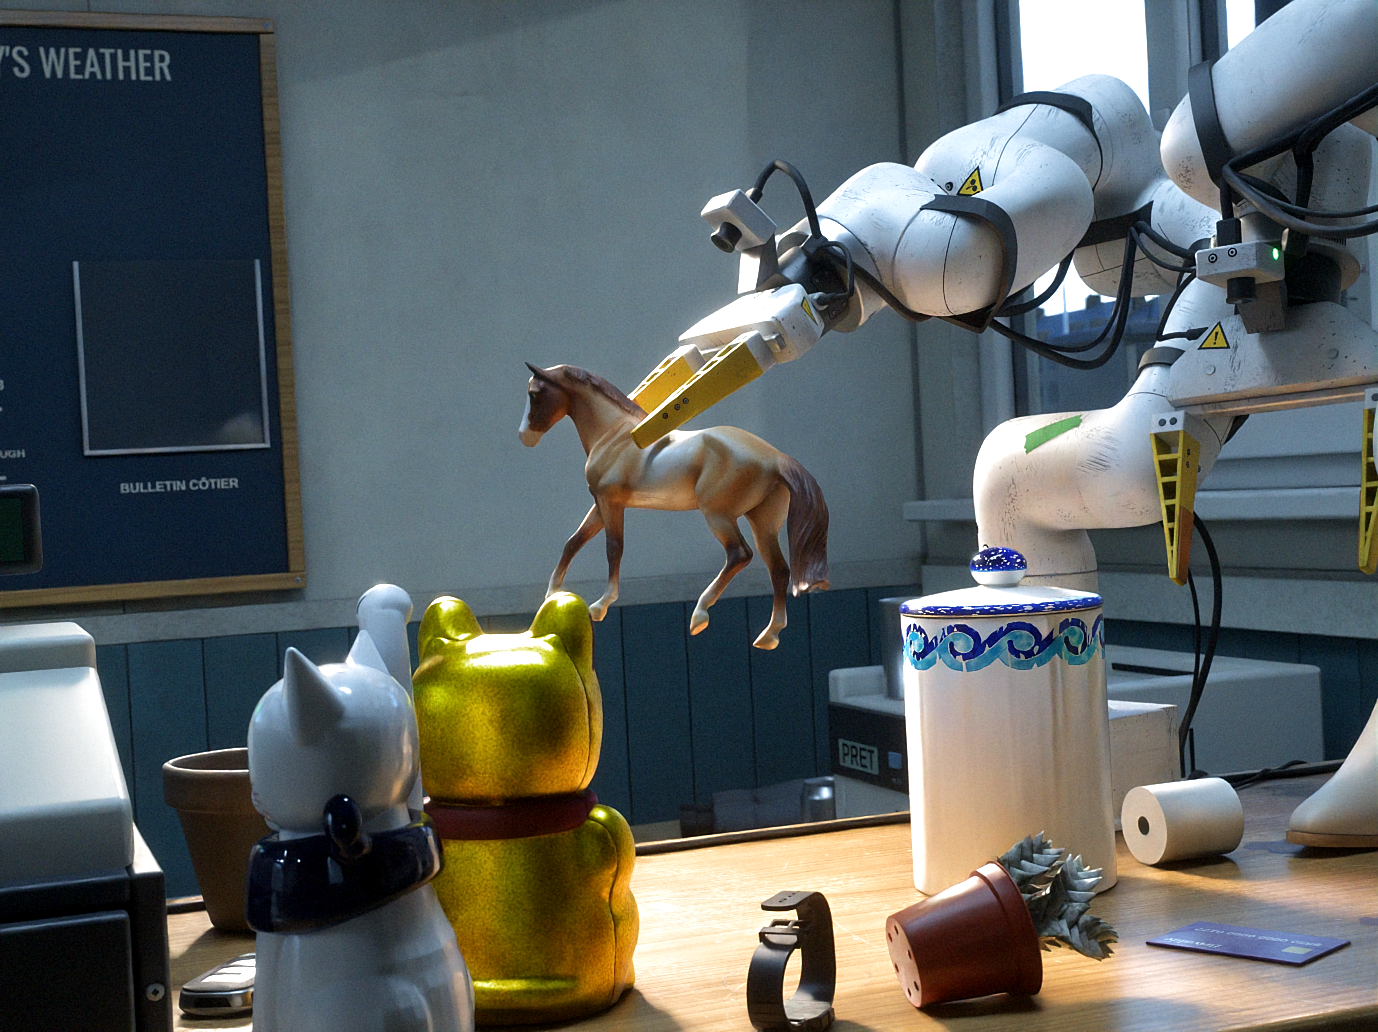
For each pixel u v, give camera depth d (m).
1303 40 1.036
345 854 0.766
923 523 3.071
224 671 2.684
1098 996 0.921
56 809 0.831
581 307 2.869
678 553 2.920
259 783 0.779
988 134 1.322
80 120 2.604
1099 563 2.593
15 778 0.859
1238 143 1.071
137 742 2.644
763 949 0.876
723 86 2.949
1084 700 1.136
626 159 2.894
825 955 0.922
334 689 0.778
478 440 2.814
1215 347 1.114
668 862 1.308
